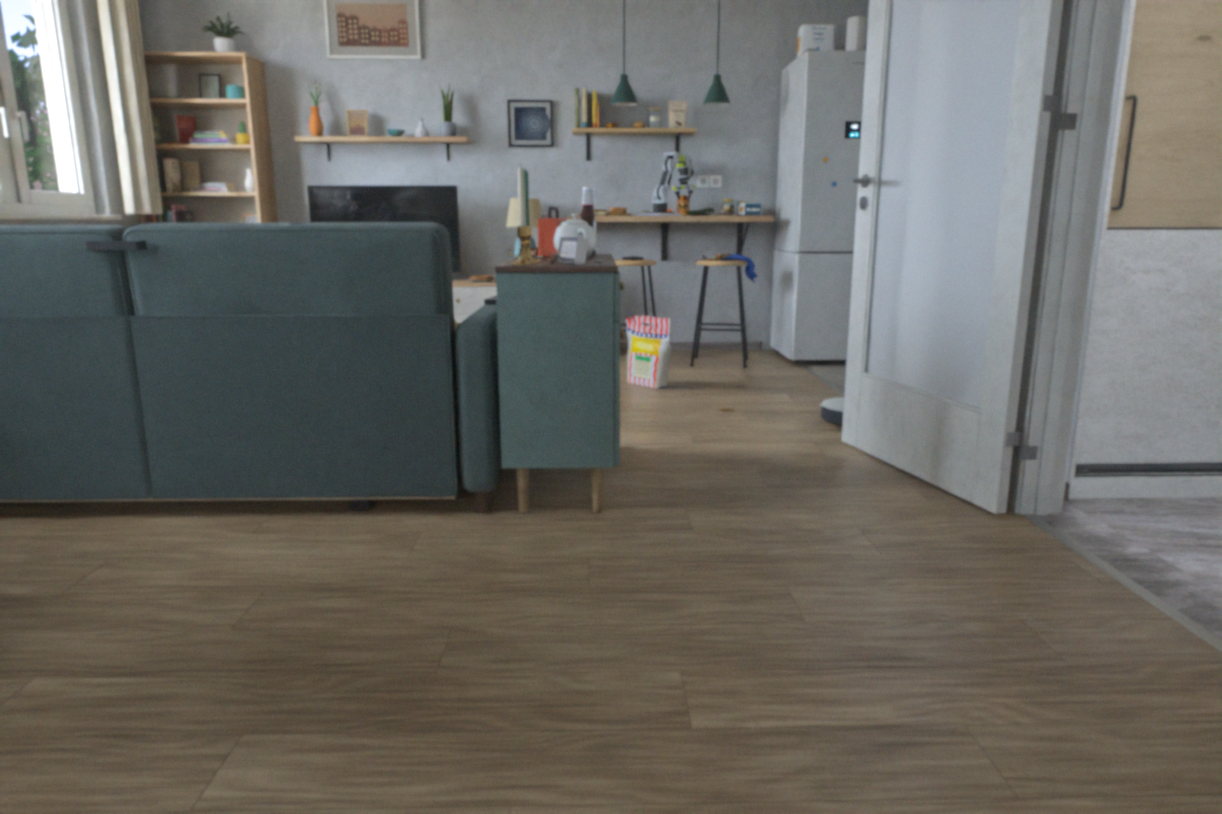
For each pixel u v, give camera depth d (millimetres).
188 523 2459
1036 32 2240
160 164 5206
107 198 4912
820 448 3266
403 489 2474
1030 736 1436
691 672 1641
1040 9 2222
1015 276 2368
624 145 5481
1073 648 1732
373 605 1930
